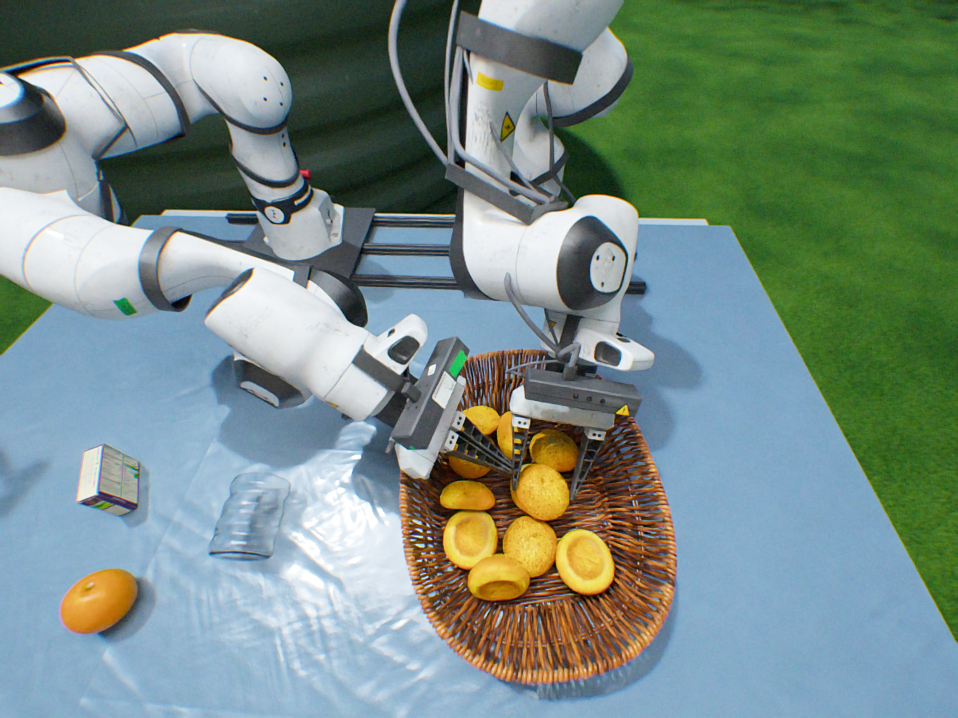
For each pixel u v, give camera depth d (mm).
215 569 526
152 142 580
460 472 566
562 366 451
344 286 466
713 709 430
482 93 337
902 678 442
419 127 369
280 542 545
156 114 552
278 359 349
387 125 1680
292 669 460
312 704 441
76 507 581
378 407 395
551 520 545
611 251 355
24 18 1071
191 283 468
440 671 456
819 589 495
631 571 467
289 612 494
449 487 513
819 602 487
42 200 411
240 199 1571
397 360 377
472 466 560
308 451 625
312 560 530
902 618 475
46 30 1087
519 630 446
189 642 478
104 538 553
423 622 485
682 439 622
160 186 1488
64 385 715
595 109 587
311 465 611
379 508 569
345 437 639
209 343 768
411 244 908
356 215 974
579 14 275
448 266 889
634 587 452
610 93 565
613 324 432
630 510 517
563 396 405
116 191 1484
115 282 407
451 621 419
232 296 331
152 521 566
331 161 1615
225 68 570
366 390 373
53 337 787
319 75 1409
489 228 388
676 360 715
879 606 483
